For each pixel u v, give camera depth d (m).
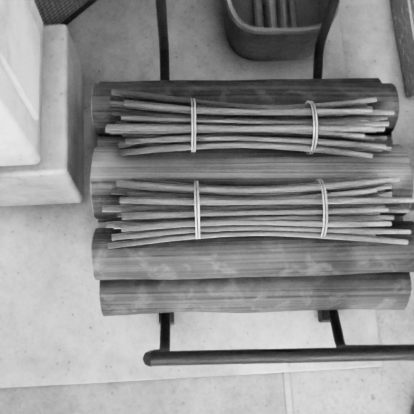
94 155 0.906
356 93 0.949
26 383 1.001
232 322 1.036
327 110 0.881
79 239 1.066
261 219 0.852
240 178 0.892
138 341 1.023
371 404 1.014
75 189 1.010
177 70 1.155
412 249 0.879
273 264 0.879
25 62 0.825
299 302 0.937
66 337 1.022
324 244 0.876
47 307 1.034
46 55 0.975
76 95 1.047
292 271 0.890
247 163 0.904
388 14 1.207
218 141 0.891
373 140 0.904
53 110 0.950
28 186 0.973
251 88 0.948
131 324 1.030
